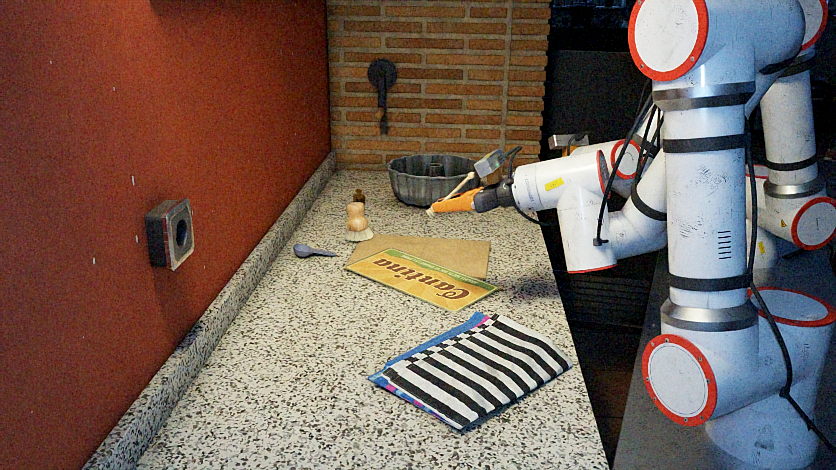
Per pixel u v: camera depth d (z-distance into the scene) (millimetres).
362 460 885
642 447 984
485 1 1999
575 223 1091
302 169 1816
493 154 1156
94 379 805
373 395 1022
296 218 1679
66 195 734
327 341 1170
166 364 990
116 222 843
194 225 1091
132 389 900
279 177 1589
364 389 1037
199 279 1120
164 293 988
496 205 1152
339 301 1314
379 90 2080
